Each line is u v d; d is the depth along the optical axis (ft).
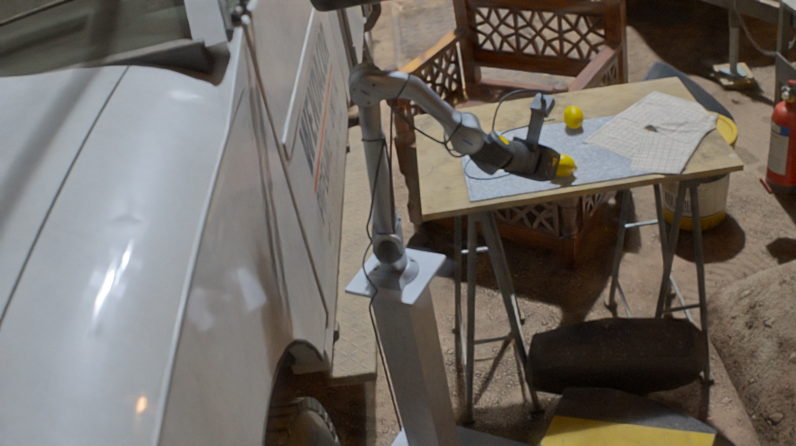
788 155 8.293
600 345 6.215
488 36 10.279
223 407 3.433
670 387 7.010
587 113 6.954
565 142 6.569
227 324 3.703
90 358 2.758
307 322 5.532
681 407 7.297
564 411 6.300
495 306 9.021
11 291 2.924
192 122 4.117
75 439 2.494
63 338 2.787
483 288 9.322
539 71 10.133
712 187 9.055
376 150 5.029
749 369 7.194
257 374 4.068
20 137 3.876
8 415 2.486
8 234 3.209
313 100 7.165
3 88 4.414
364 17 15.378
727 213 9.654
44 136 3.853
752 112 11.623
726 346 7.624
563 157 6.041
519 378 8.032
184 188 3.684
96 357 2.772
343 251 8.134
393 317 5.736
